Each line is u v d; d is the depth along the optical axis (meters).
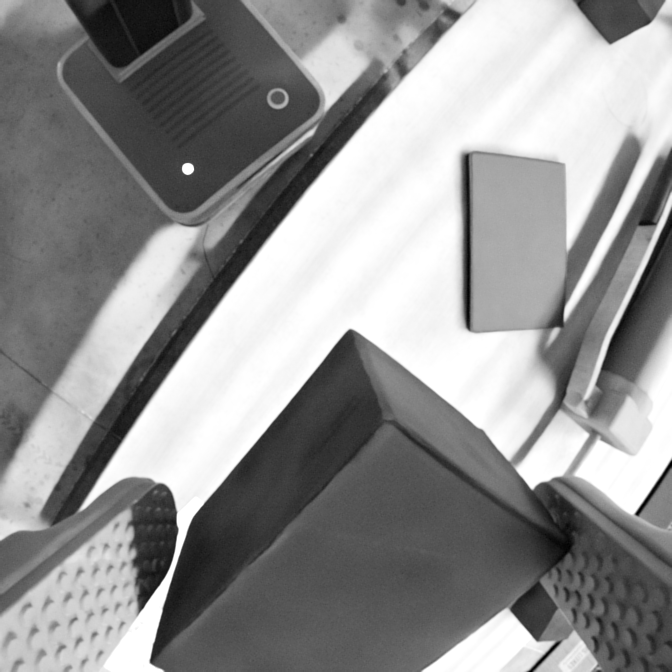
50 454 1.110
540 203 0.297
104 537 0.063
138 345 1.121
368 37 1.101
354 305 0.287
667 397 0.380
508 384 0.326
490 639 0.385
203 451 0.282
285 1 1.030
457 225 0.293
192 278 1.123
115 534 0.065
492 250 0.295
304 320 0.282
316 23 1.062
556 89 0.292
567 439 0.353
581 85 0.296
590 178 0.312
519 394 0.331
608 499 0.070
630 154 0.318
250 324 0.274
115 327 1.098
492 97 0.282
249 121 0.849
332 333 0.287
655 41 0.306
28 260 1.009
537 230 0.301
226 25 0.796
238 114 0.841
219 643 0.067
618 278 0.305
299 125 0.874
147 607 0.293
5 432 1.067
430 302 0.299
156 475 0.277
